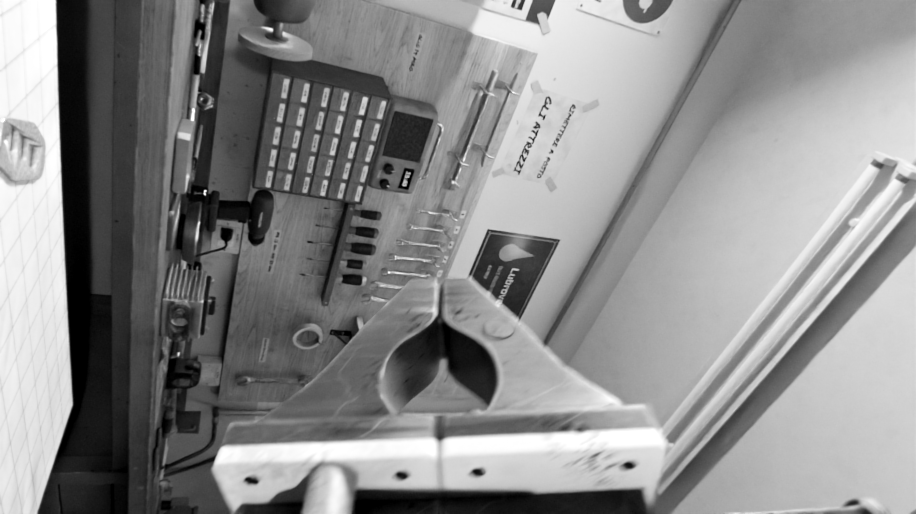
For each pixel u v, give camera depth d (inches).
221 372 79.73
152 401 42.89
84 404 55.52
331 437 4.24
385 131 58.08
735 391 64.96
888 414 51.36
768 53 68.13
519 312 87.47
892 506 50.02
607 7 61.39
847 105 58.36
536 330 91.14
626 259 86.39
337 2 53.42
